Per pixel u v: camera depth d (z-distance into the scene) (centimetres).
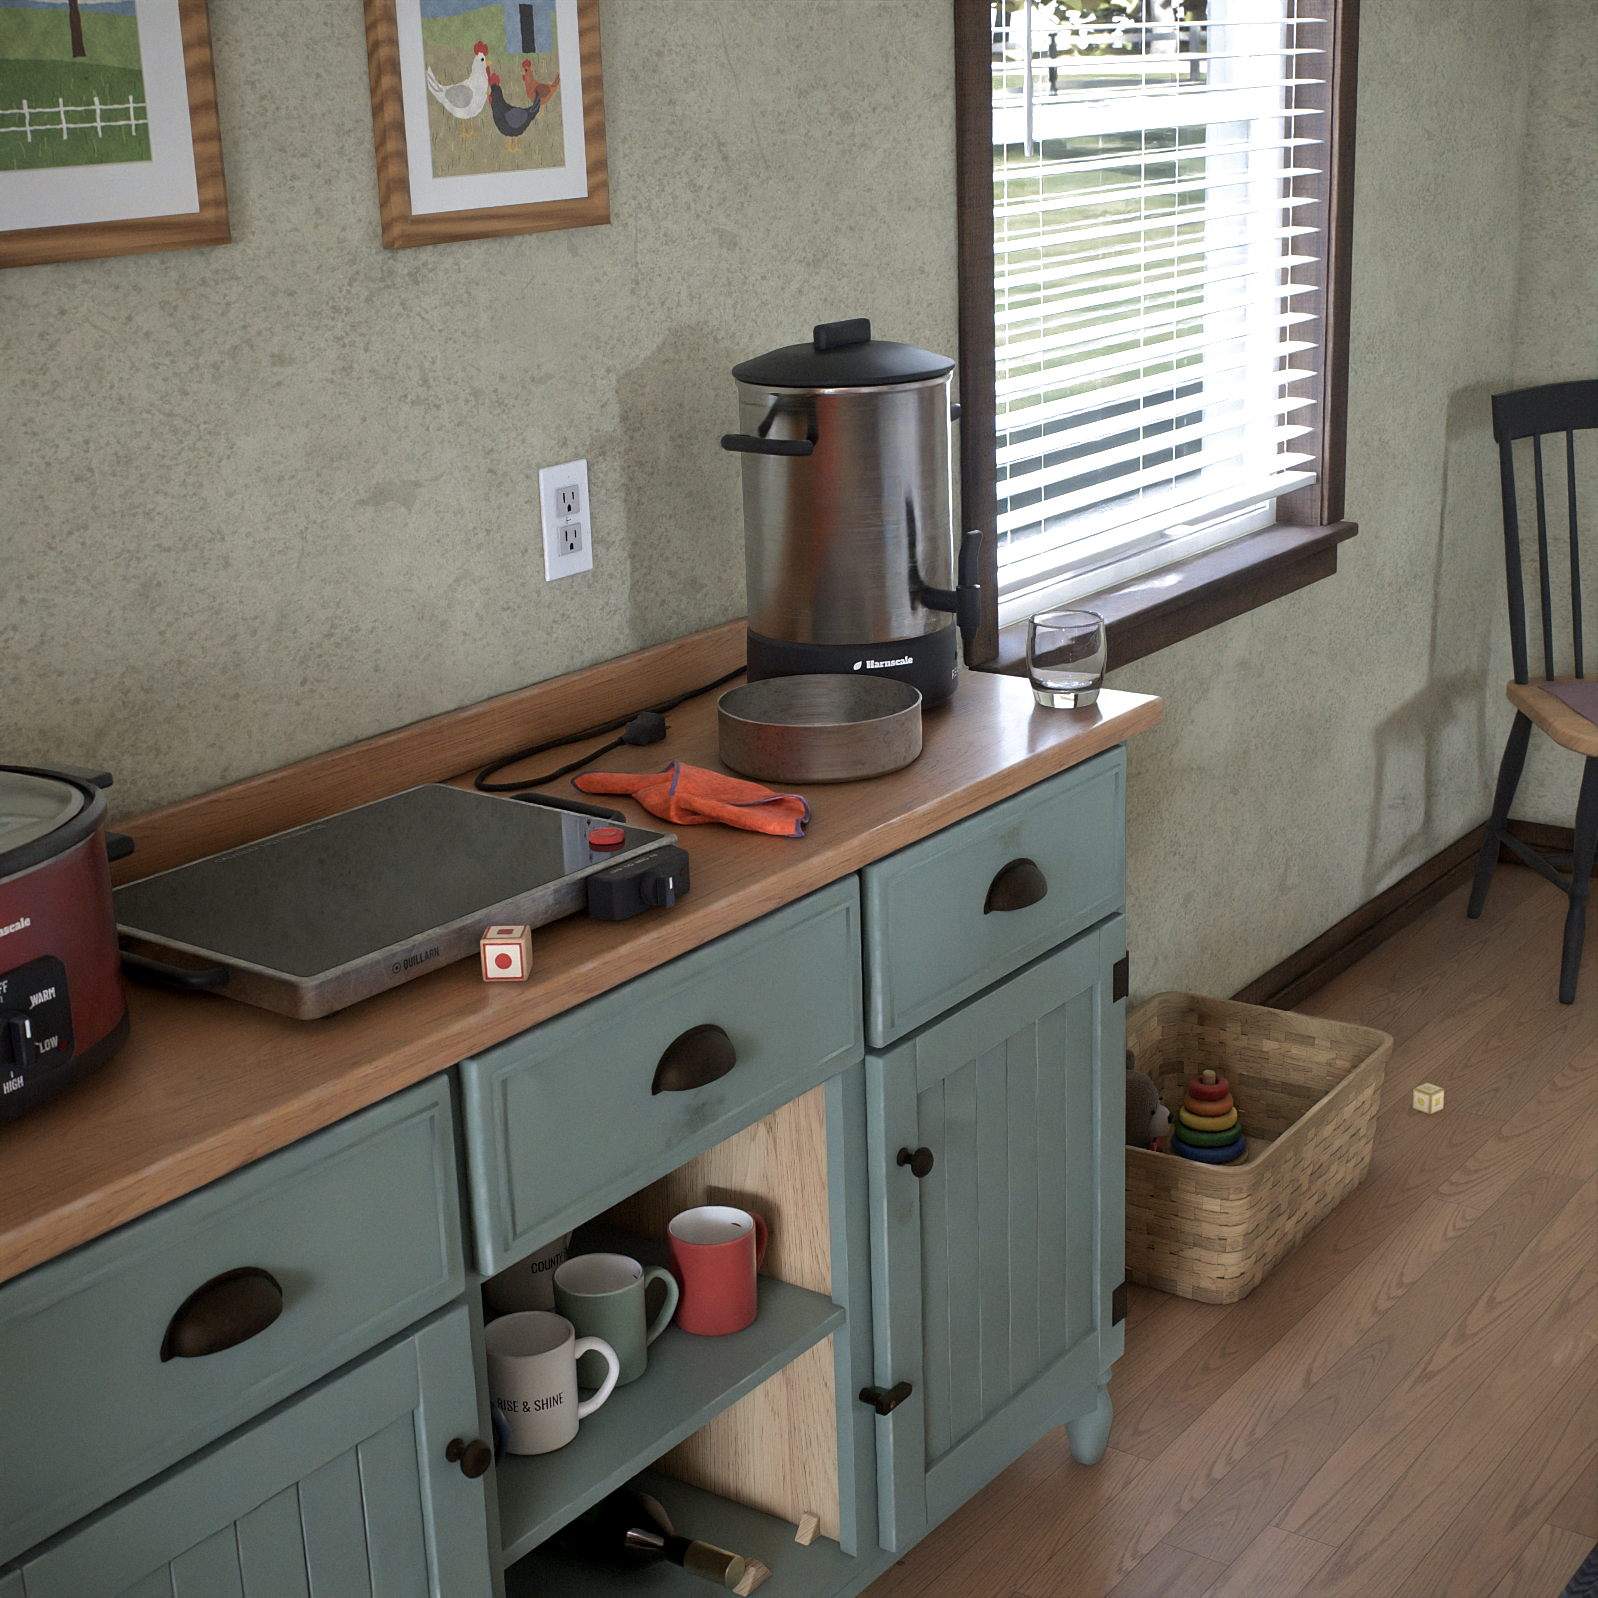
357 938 183.9
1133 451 348.0
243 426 214.4
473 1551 189.6
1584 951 434.1
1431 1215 340.1
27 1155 159.1
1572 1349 304.6
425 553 234.7
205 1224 161.8
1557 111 439.1
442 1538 186.4
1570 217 442.5
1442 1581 260.2
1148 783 362.0
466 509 238.3
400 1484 182.8
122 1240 156.7
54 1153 159.3
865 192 283.4
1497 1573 261.3
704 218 260.8
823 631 249.8
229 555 215.3
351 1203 173.1
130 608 207.5
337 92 217.5
